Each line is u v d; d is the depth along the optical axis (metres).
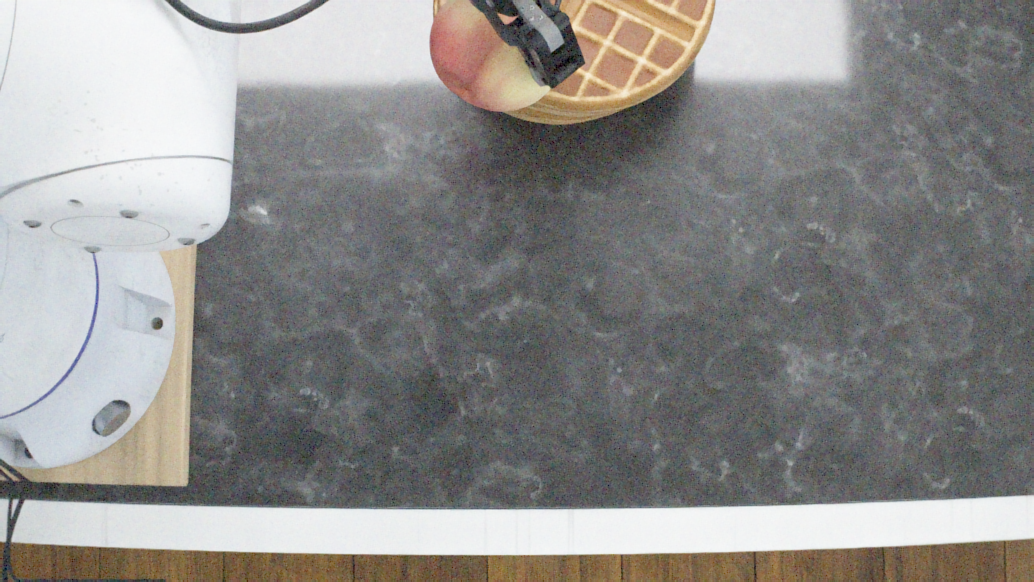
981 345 0.908
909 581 1.747
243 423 0.907
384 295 0.923
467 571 1.763
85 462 0.887
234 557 1.772
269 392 0.911
